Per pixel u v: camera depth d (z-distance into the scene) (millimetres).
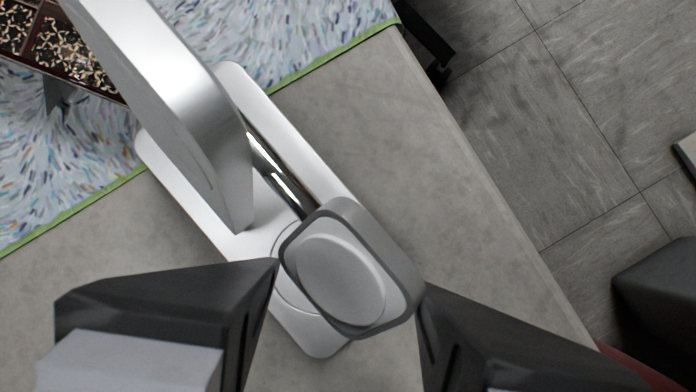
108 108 204
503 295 194
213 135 76
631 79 927
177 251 200
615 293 908
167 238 201
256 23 203
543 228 920
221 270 92
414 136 199
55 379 52
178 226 201
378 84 200
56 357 53
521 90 935
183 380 53
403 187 198
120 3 73
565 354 69
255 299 82
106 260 201
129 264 201
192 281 78
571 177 923
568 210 920
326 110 201
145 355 57
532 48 938
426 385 91
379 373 194
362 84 201
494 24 944
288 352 196
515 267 194
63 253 202
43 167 204
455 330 79
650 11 932
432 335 95
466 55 943
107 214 202
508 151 930
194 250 200
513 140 931
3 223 203
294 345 196
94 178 203
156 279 76
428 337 98
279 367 196
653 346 901
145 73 71
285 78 201
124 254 201
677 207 911
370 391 194
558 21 939
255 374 196
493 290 194
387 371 194
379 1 202
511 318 90
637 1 934
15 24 162
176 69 72
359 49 201
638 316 874
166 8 205
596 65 931
